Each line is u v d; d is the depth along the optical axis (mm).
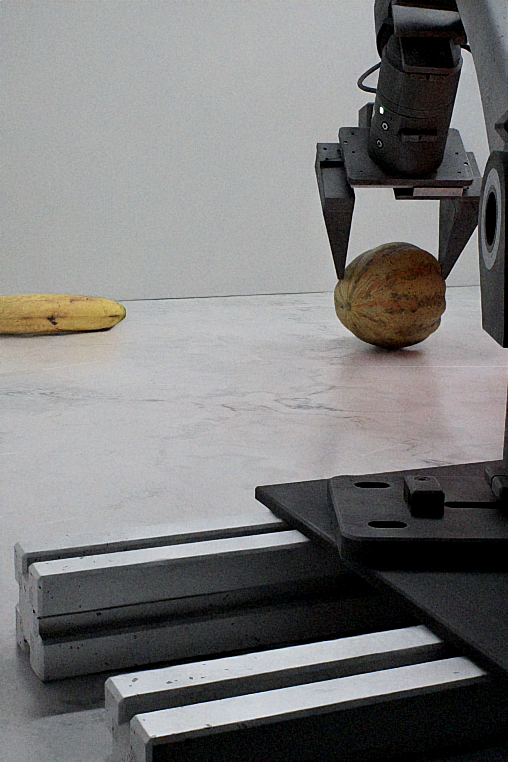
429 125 944
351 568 430
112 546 455
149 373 941
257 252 1346
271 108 1318
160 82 1264
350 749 338
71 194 1252
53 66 1218
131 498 637
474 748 359
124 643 438
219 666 355
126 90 1252
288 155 1337
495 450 743
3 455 711
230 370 958
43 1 1201
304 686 344
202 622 448
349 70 1345
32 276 1253
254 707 331
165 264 1307
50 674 429
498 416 828
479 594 397
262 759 327
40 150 1230
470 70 1404
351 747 338
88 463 699
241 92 1301
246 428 783
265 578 455
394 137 956
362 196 1383
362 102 1359
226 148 1307
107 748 387
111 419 799
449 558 421
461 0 593
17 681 431
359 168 978
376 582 414
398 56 916
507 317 423
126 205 1277
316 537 455
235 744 323
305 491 501
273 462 708
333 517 456
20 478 668
